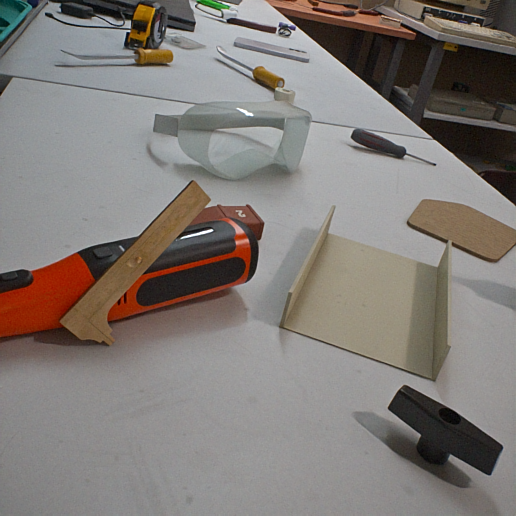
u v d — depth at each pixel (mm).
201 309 410
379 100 1101
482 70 3134
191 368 356
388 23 2427
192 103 845
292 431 327
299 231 549
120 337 367
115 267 349
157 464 290
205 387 344
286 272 478
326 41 2917
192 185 364
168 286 378
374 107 1044
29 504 258
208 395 339
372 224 597
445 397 380
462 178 789
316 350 396
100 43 1047
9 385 315
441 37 2268
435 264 546
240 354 376
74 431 297
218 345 380
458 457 316
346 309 445
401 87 2803
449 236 599
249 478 294
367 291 475
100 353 351
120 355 353
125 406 319
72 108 718
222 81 985
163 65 999
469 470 329
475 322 470
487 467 309
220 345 380
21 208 482
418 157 810
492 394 393
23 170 543
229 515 274
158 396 330
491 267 565
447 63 3081
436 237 597
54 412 305
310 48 1453
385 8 2749
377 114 1003
